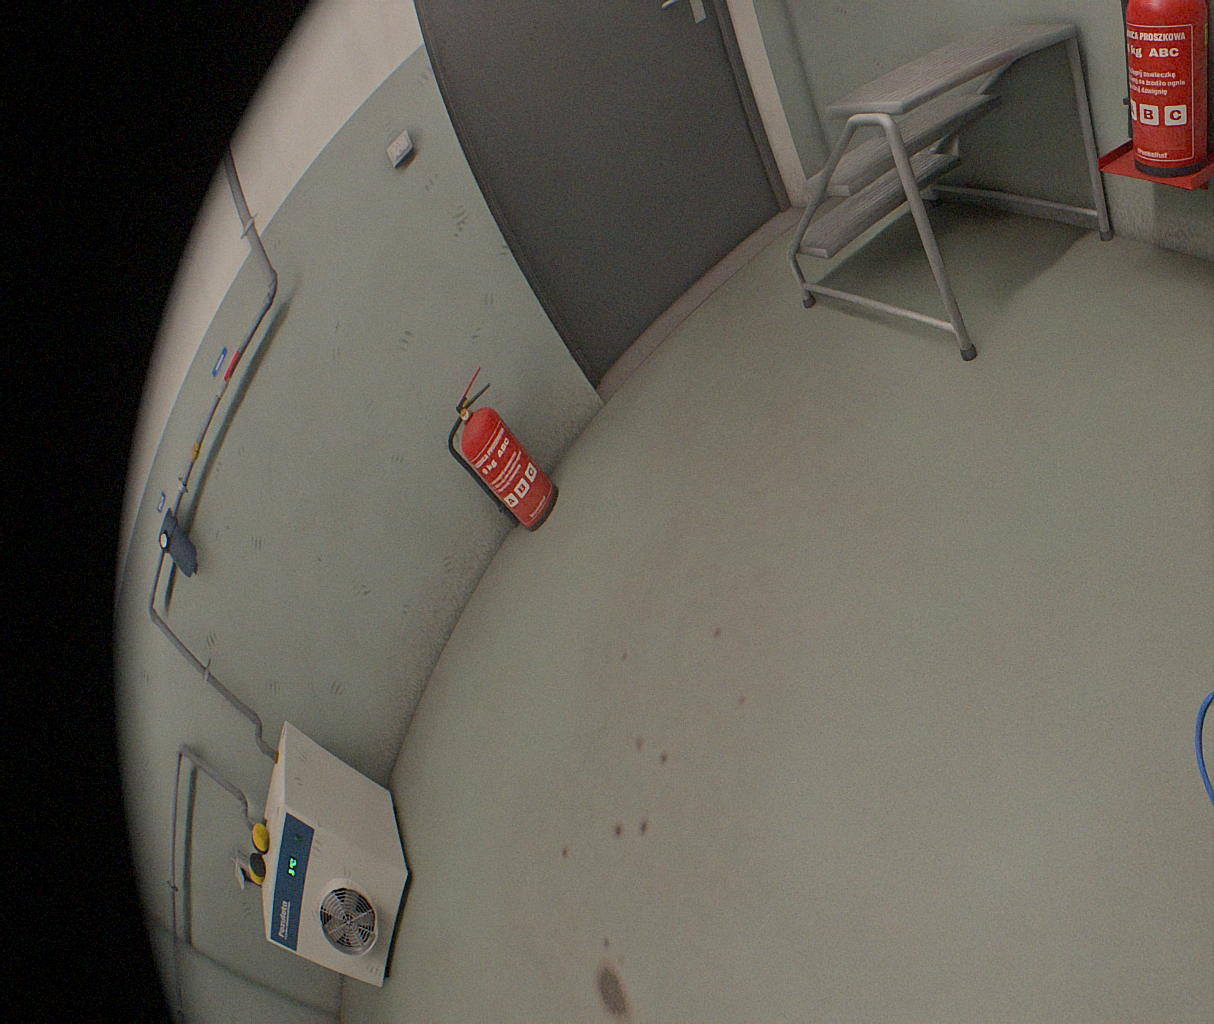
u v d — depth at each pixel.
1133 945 0.859
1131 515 1.154
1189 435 1.233
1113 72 1.136
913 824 0.929
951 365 1.347
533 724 0.988
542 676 1.039
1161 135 1.068
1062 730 0.991
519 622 1.107
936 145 1.484
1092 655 1.043
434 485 0.903
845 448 1.254
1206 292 1.434
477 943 0.751
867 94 0.887
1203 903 0.883
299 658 0.451
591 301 1.322
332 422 0.434
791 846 0.909
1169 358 1.330
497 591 1.157
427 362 0.725
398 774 0.899
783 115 1.453
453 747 0.951
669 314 1.615
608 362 1.508
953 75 0.880
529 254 0.995
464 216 0.620
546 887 0.837
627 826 0.906
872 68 1.326
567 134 0.869
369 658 0.766
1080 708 1.006
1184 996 0.828
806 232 1.360
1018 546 1.132
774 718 1.000
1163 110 1.017
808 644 1.059
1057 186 1.500
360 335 0.435
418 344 0.666
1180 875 0.900
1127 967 0.846
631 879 0.865
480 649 1.077
